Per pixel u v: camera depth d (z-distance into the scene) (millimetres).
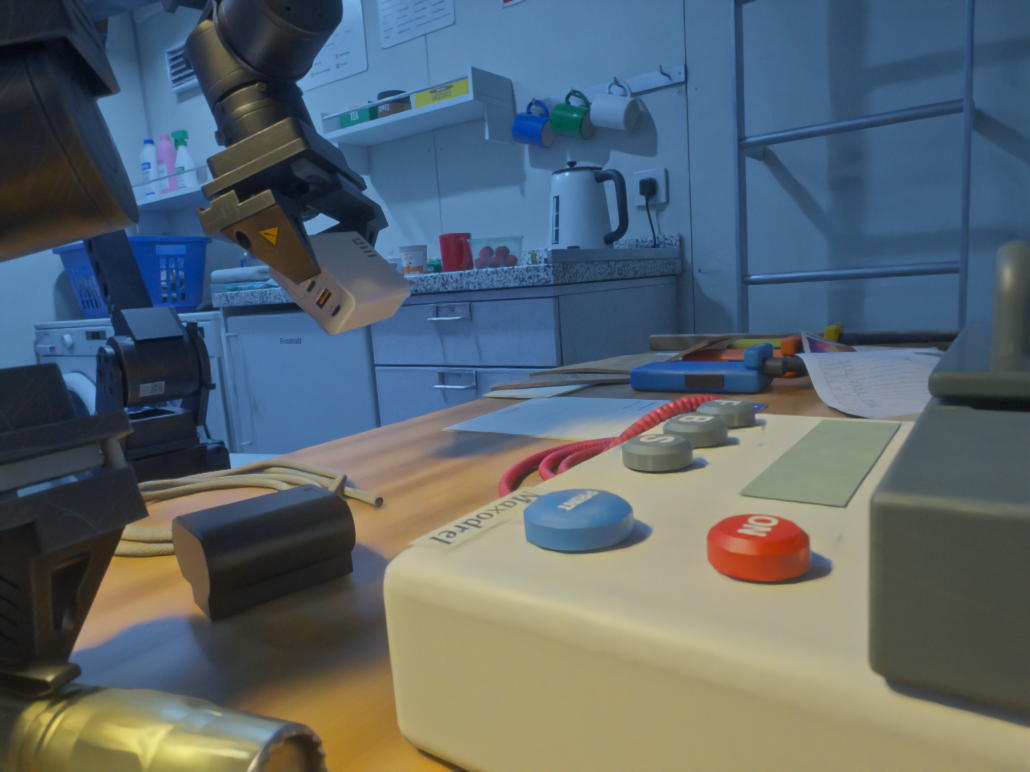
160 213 3092
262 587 264
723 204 1705
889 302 1533
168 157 2835
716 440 243
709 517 176
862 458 216
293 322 1797
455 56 2088
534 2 1908
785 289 1655
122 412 211
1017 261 163
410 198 2283
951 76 1402
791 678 112
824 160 1560
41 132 173
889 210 1504
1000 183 1385
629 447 223
